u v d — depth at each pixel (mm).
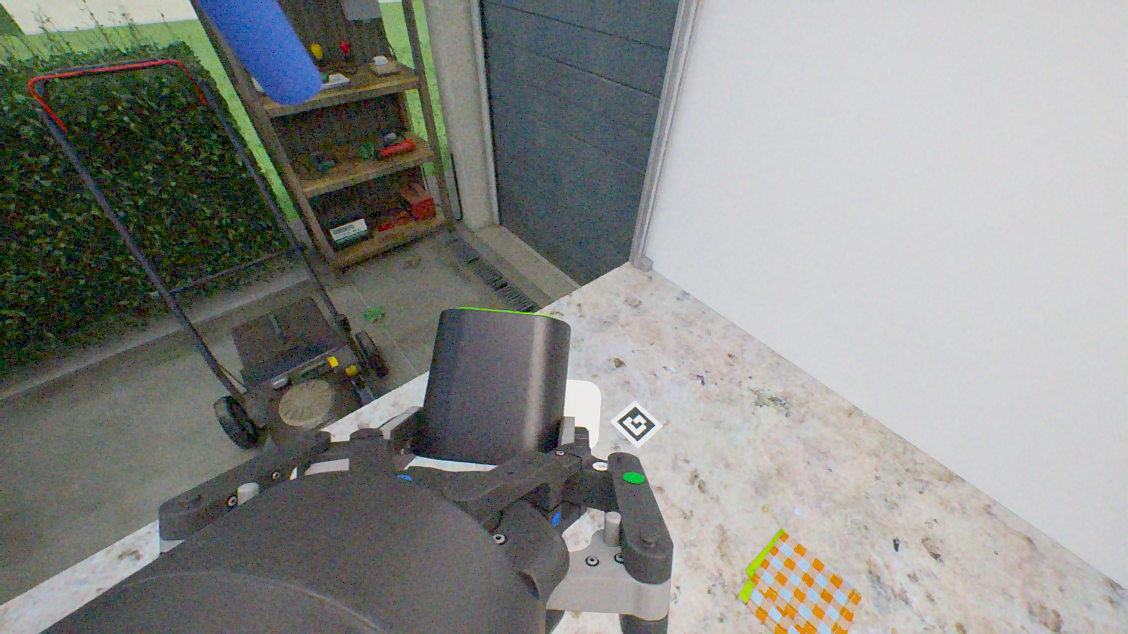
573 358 838
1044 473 588
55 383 1569
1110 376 491
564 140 1640
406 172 2341
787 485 665
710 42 687
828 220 667
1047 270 494
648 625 95
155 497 1285
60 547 1178
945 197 539
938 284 588
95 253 1499
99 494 1286
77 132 1281
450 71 1771
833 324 739
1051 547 609
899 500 652
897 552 598
